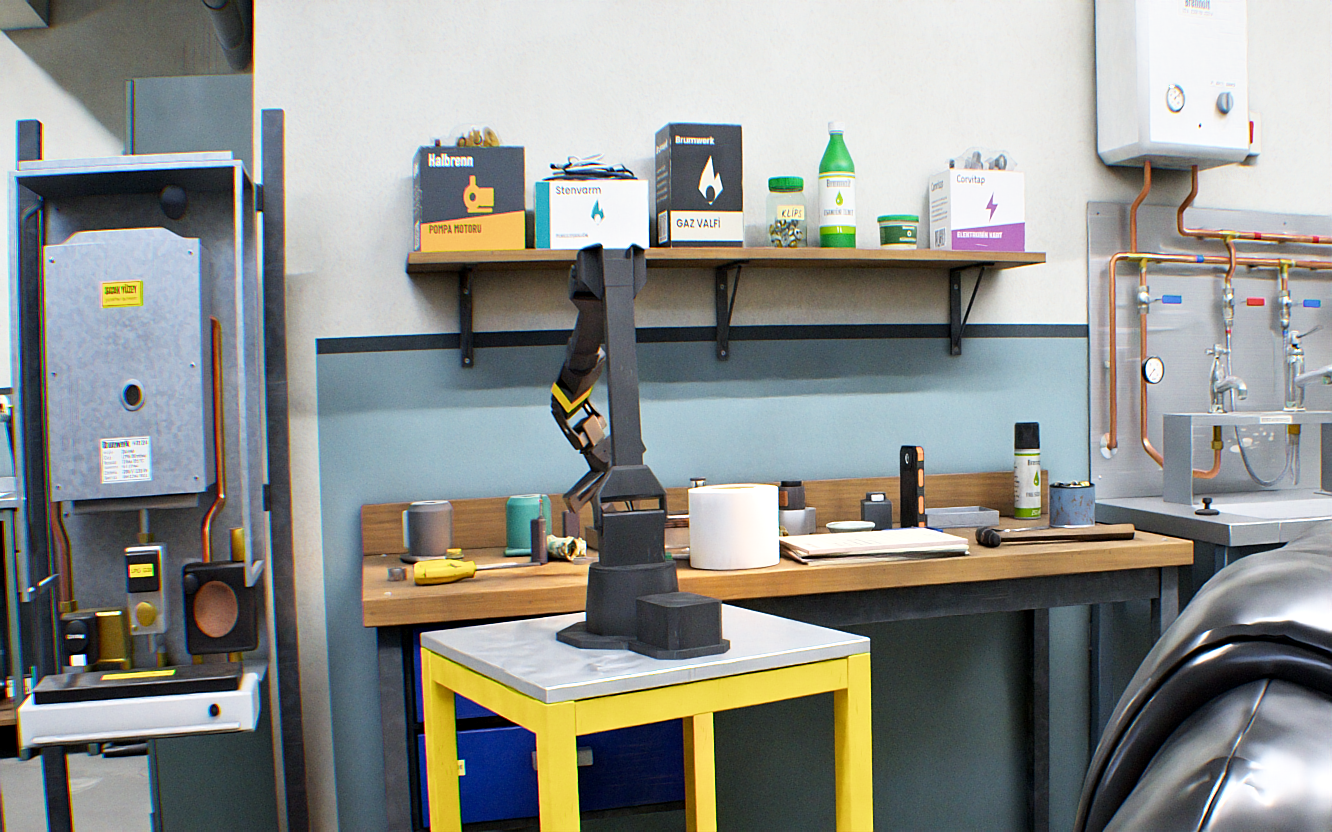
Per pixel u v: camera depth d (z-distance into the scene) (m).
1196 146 3.064
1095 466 3.267
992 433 3.176
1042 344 3.205
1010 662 3.235
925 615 2.498
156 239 2.160
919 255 2.854
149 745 3.342
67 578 2.228
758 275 2.953
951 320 3.112
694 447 2.931
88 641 2.187
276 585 2.472
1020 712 3.254
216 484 2.398
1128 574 2.643
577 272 2.007
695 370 2.919
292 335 2.617
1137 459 3.307
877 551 2.455
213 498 2.410
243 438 2.177
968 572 2.495
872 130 3.019
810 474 3.028
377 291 2.672
